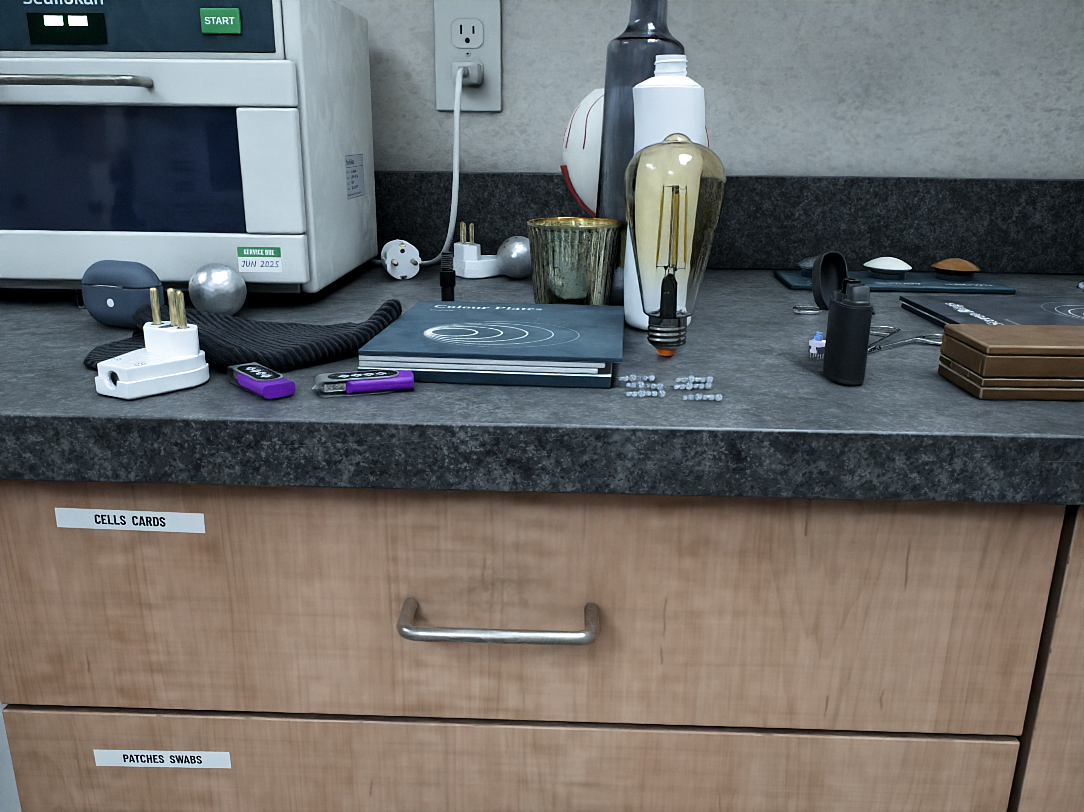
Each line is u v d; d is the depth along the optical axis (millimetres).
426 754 552
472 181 977
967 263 890
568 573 512
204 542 515
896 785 546
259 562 517
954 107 955
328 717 550
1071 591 504
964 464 458
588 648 526
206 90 690
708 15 938
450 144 985
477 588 517
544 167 989
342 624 527
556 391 519
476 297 810
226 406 485
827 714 533
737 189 970
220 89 689
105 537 516
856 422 469
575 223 730
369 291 835
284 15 688
